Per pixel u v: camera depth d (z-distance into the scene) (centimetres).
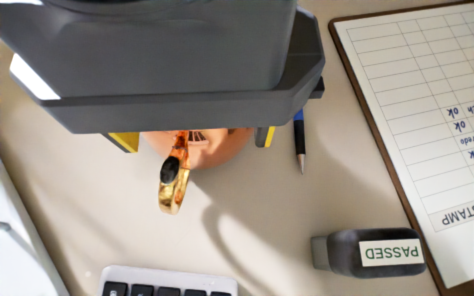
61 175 24.5
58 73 9.4
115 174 25.1
